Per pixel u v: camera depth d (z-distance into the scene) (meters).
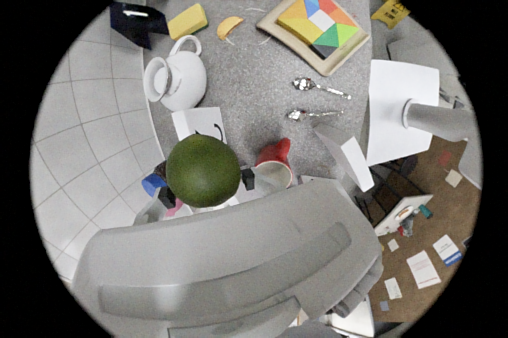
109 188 0.152
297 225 0.054
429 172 0.473
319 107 0.206
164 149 0.320
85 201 0.089
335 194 0.071
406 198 0.479
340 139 0.136
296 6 0.071
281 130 0.248
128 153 0.204
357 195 1.409
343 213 0.058
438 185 0.354
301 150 0.268
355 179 0.172
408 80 0.123
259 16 0.106
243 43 0.148
